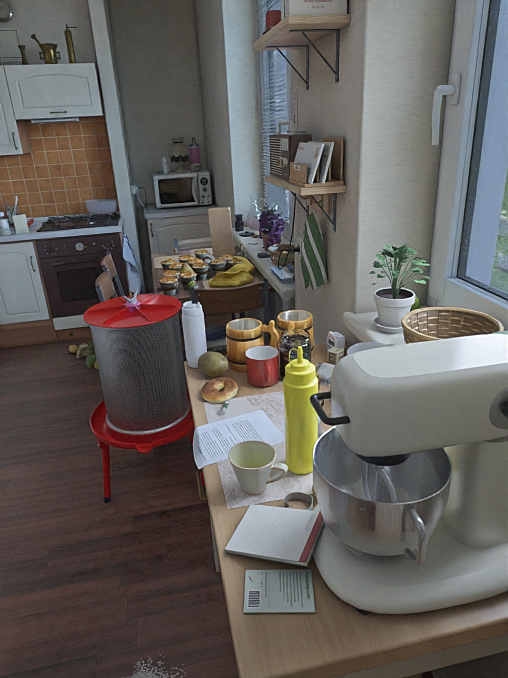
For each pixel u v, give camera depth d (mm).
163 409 1997
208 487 970
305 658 650
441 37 1245
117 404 1974
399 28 1217
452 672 1171
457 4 1212
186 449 2492
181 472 2326
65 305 3765
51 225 3678
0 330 3742
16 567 1858
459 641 684
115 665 1497
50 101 3472
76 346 3653
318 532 789
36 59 3617
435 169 1374
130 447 1947
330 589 729
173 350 1964
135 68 4180
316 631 684
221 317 4203
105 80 3583
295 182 1497
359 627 686
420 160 1356
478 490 727
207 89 4010
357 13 1229
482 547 758
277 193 3011
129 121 4323
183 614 1644
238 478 930
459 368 639
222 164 3720
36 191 3946
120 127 3720
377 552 691
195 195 4247
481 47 1154
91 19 3428
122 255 3709
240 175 3354
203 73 4124
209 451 1074
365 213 1382
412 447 655
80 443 2585
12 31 3525
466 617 692
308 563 748
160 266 2912
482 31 1141
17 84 3397
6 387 3210
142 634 1585
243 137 3265
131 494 2202
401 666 725
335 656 651
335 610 712
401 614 701
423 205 1408
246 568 787
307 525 808
